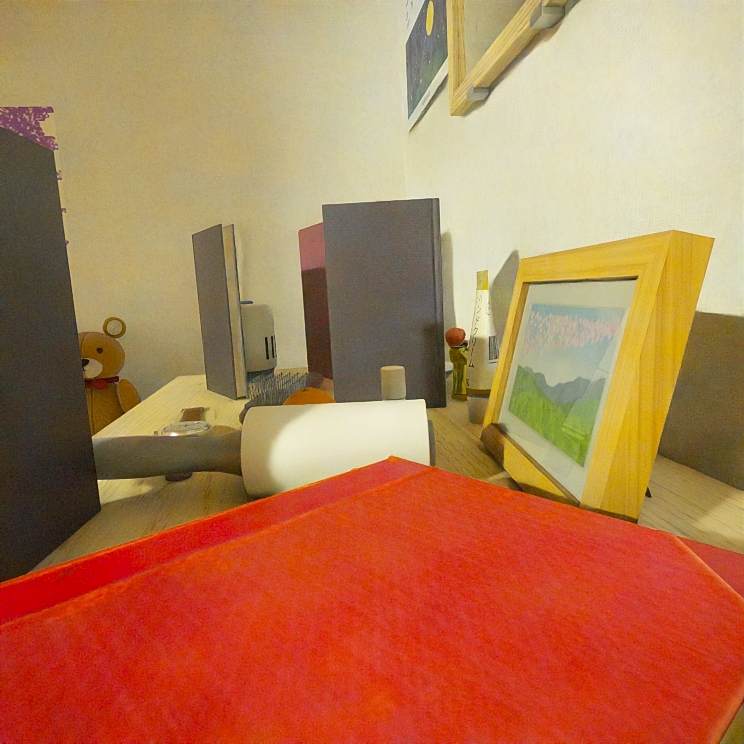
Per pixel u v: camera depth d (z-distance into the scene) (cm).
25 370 25.2
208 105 109.8
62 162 107.6
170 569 16.6
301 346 119.0
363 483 23.1
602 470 22.1
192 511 30.7
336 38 111.3
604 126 42.8
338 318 52.3
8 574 23.2
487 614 13.5
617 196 41.8
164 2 106.1
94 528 29.1
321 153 114.0
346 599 14.5
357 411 30.7
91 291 111.6
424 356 52.7
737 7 29.7
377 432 29.7
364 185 116.1
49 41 104.4
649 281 21.2
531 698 10.7
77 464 29.2
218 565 16.7
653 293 20.8
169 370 115.9
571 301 29.7
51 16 103.9
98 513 31.2
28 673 12.2
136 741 10.2
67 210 108.9
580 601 13.8
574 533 17.5
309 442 29.7
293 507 20.9
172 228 112.0
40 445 26.0
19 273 25.1
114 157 108.7
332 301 52.1
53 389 27.3
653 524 26.1
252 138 111.7
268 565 16.5
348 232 51.1
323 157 114.2
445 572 15.6
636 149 39.1
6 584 16.2
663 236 20.8
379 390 53.3
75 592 15.6
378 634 12.9
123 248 111.3
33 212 26.5
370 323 52.4
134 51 106.6
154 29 106.6
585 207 46.5
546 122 52.3
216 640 13.0
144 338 114.3
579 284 29.0
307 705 10.8
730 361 32.0
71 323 29.4
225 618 13.9
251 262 115.1
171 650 12.8
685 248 20.4
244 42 109.1
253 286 115.8
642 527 17.7
